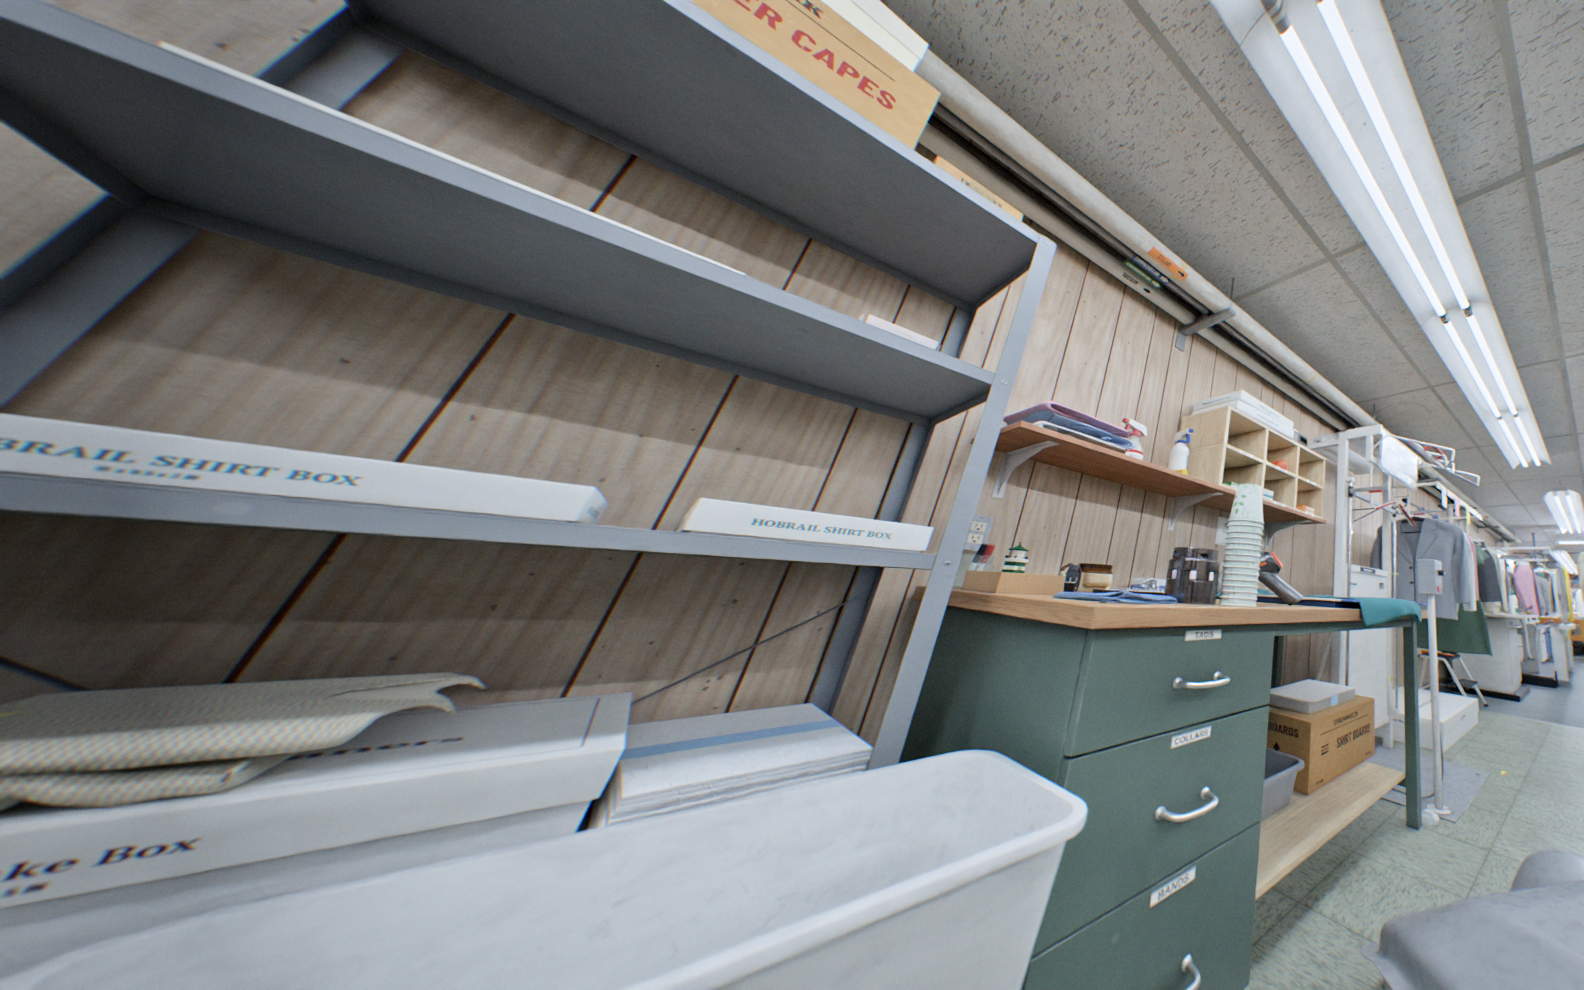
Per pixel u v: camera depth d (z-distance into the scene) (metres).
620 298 0.644
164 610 0.487
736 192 0.860
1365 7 0.891
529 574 0.656
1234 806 0.810
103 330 0.482
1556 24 0.937
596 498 0.529
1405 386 2.566
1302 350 2.244
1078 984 0.556
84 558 0.464
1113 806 0.623
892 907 0.332
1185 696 0.752
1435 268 1.597
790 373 0.863
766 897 0.450
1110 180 1.360
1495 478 4.308
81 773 0.327
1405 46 0.989
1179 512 1.654
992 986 0.394
